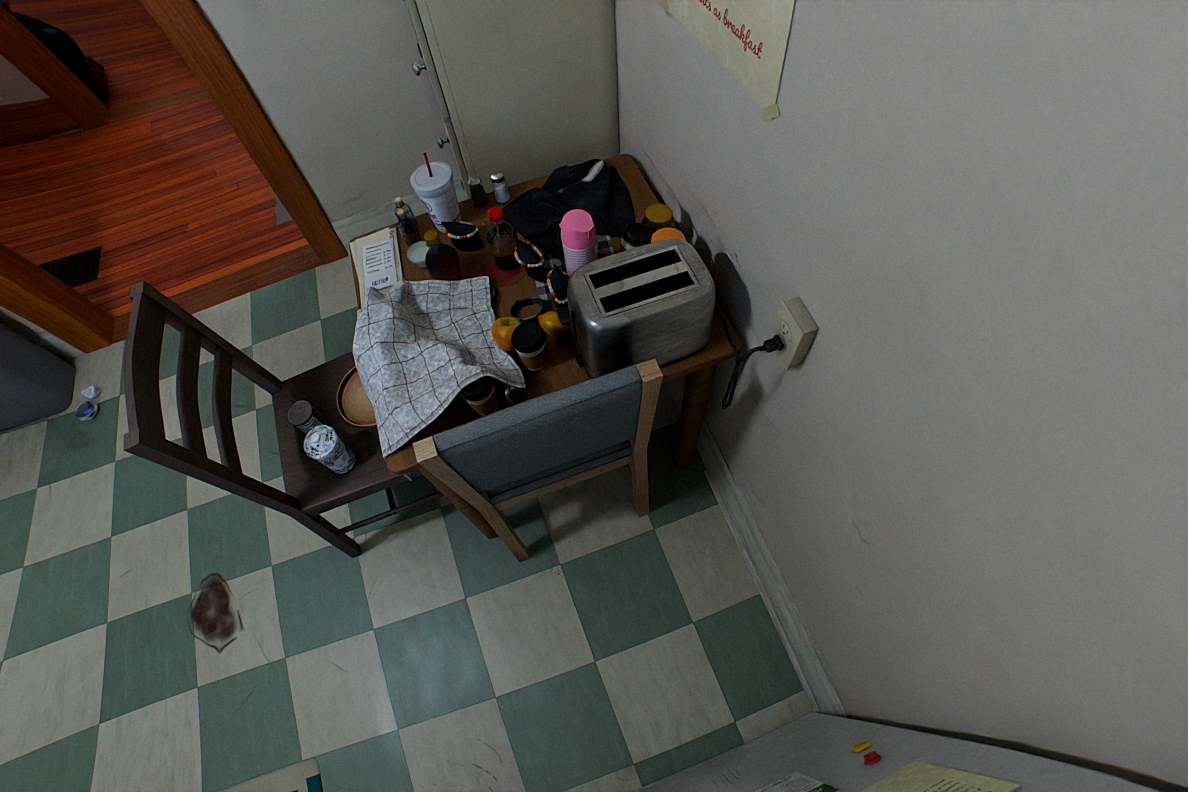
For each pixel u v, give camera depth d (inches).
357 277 51.05
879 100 22.81
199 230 95.90
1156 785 19.97
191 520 70.62
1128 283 15.28
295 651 62.99
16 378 71.63
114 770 57.06
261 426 77.00
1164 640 17.65
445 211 50.36
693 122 42.02
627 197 54.03
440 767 57.29
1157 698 18.62
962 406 24.62
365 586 66.69
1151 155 13.62
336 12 59.70
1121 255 15.21
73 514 71.20
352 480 54.24
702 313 41.25
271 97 64.80
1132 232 14.70
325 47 62.52
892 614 37.33
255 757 57.49
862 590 40.99
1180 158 13.07
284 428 56.98
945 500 27.96
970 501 25.97
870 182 25.57
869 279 28.48
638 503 65.90
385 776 56.77
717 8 31.99
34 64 100.81
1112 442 17.41
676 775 53.83
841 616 46.48
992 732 29.13
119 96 118.03
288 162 72.49
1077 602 20.82
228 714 59.56
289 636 63.80
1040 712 24.79
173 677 61.41
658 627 64.10
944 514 28.38
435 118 77.02
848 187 27.34
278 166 72.32
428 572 67.48
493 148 56.60
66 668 62.04
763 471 54.34
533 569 67.52
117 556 68.36
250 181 101.32
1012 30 15.92
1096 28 13.81
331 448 50.35
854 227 28.11
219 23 55.84
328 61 64.08
